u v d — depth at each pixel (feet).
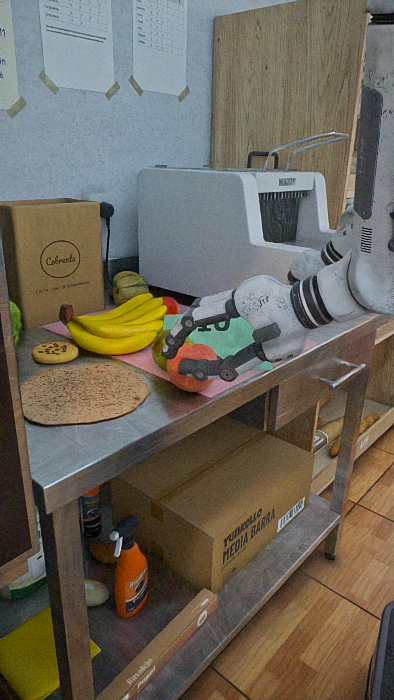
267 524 4.613
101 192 4.460
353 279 1.690
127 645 3.731
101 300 3.931
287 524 4.985
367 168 1.478
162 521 4.315
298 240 4.490
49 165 4.017
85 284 3.800
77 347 3.212
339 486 5.072
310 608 4.850
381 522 6.032
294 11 4.358
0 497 1.725
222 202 3.727
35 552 1.923
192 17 4.712
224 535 4.025
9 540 1.806
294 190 4.126
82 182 4.291
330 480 6.294
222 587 4.257
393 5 1.200
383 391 8.230
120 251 4.815
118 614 3.955
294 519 5.084
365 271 1.658
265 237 4.223
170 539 4.309
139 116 4.557
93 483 2.050
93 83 4.111
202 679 4.163
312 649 4.444
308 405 3.637
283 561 4.550
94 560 4.505
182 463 4.839
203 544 4.007
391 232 1.539
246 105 4.923
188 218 3.997
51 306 3.620
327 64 4.290
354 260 1.693
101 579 4.305
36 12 3.618
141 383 2.704
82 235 3.662
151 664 3.447
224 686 4.113
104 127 4.309
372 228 1.570
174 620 3.779
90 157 4.284
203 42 4.898
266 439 5.291
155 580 4.310
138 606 3.995
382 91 1.334
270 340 1.934
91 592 4.014
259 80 4.757
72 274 3.685
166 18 4.485
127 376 2.780
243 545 4.341
